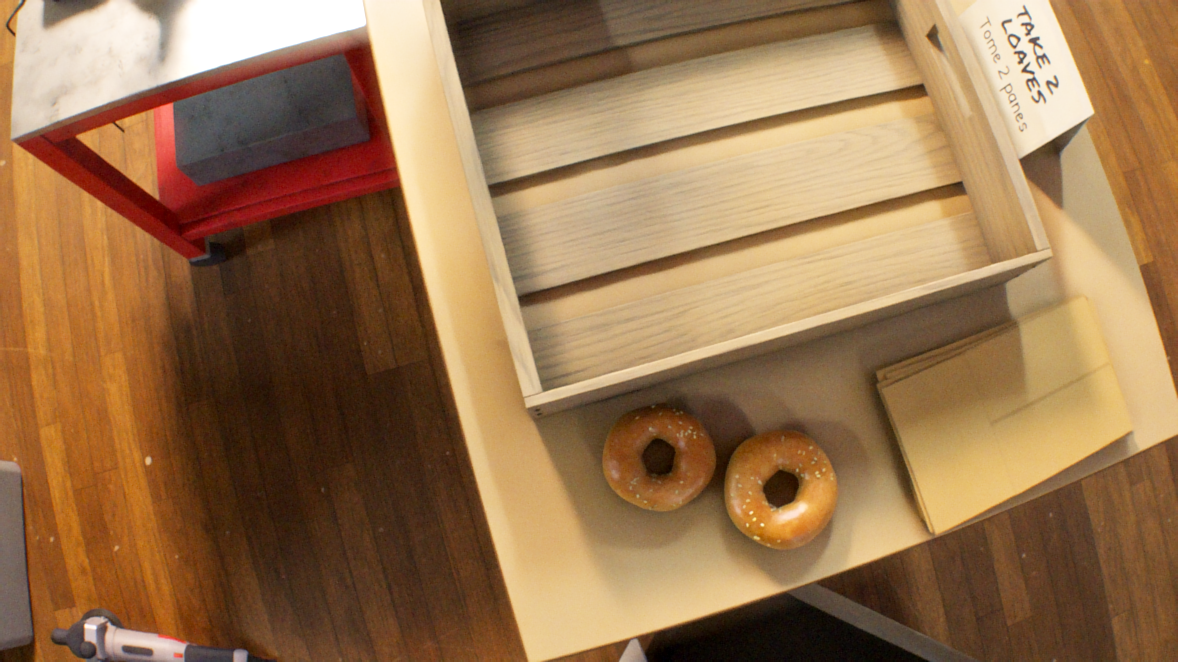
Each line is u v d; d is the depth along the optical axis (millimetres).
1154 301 1642
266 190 1423
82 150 1075
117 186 1182
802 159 885
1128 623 1532
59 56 953
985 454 828
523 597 821
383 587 1535
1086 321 852
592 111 890
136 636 1427
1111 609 1537
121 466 1560
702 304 860
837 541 833
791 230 882
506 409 850
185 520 1547
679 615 820
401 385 1595
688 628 1419
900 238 874
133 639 1419
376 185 1444
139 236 1634
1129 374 864
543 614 819
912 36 887
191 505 1551
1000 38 870
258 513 1552
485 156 881
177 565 1532
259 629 1517
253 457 1569
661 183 879
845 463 845
